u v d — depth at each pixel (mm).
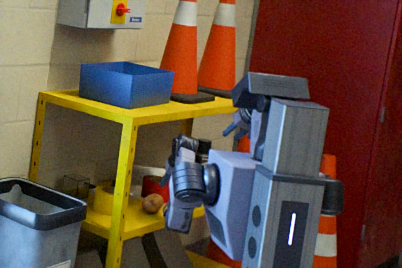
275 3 4400
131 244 3550
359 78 4137
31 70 3152
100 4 3161
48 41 3200
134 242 3568
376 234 4323
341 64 4190
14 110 3115
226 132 3243
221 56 3735
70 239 2882
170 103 3335
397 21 4022
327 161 3906
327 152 4246
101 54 3487
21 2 3040
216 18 3762
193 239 4422
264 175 2408
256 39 4472
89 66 3159
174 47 3460
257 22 4466
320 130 2383
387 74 4056
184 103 3369
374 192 4188
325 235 3898
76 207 2856
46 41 3190
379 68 4077
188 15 3450
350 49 4161
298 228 2399
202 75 3772
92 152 3563
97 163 3607
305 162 2391
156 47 3812
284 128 2367
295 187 2382
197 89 3729
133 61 3688
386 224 4421
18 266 2810
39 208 3070
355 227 4172
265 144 2454
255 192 2460
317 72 4267
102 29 3461
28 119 3190
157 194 3305
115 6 3233
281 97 2549
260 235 2407
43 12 3146
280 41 4387
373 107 4099
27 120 3189
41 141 3276
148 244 3716
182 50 3448
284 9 4370
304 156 2388
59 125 3349
